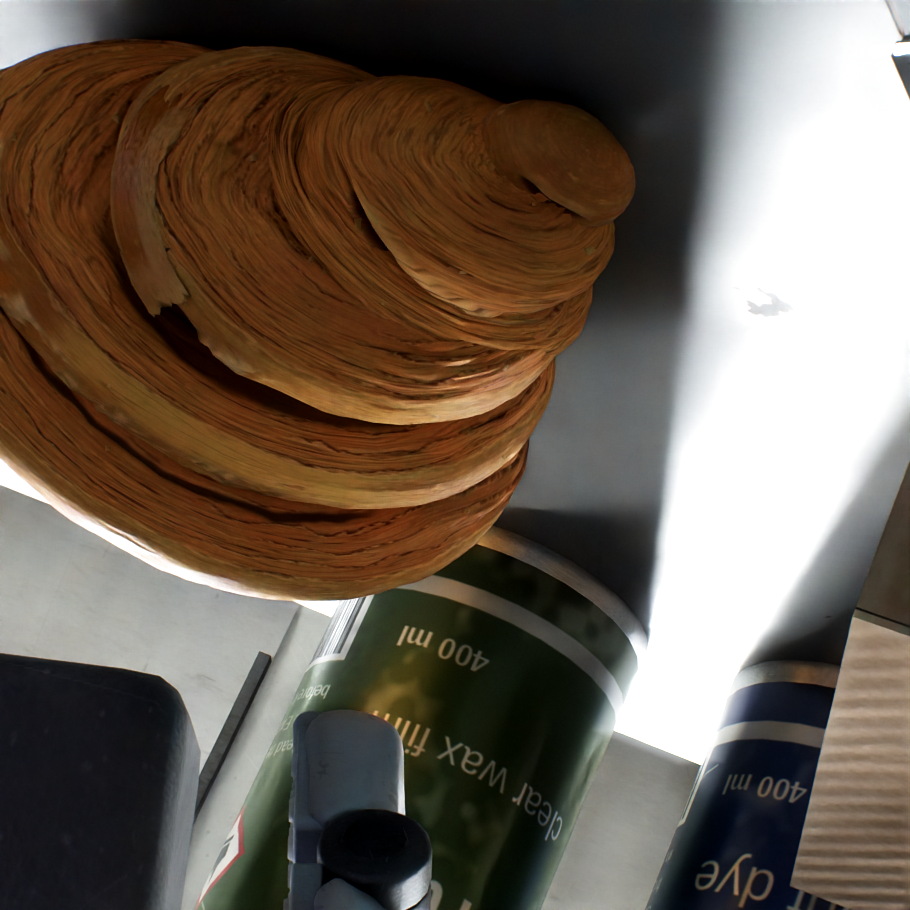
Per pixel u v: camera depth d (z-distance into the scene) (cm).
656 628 52.5
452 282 37.3
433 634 50.4
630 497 47.8
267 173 37.7
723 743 51.4
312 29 38.5
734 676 53.0
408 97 37.0
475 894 48.8
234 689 263.0
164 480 39.3
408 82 37.3
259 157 37.7
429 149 36.6
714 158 37.1
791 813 49.0
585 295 38.8
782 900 48.1
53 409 38.8
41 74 38.8
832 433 42.7
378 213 36.8
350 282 37.4
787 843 48.7
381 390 38.1
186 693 262.7
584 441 46.6
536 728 50.2
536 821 50.0
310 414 39.3
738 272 39.5
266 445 39.0
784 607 49.2
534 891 50.3
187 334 38.8
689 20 34.6
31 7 41.3
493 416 40.0
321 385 38.0
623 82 36.4
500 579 50.9
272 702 200.1
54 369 38.8
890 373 40.3
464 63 37.7
